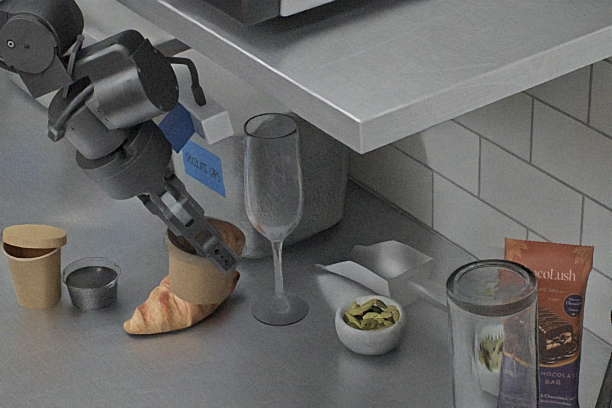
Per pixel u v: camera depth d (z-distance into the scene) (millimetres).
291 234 1755
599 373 1556
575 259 1394
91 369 1587
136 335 1634
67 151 1964
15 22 1341
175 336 1630
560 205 1586
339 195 1801
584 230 1568
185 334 1633
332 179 1760
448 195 1739
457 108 1090
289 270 1726
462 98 1089
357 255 1739
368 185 1865
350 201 1843
